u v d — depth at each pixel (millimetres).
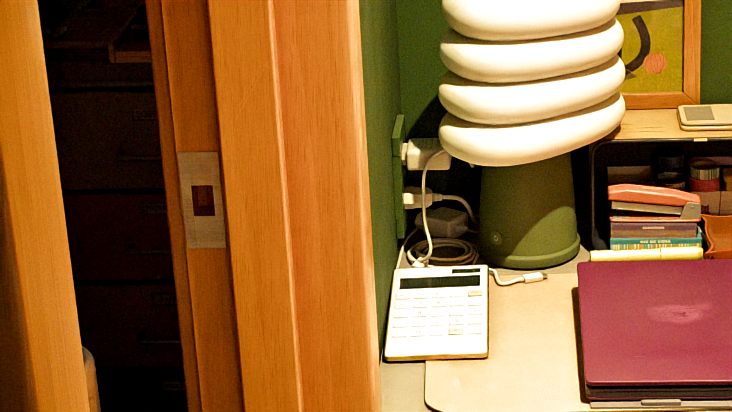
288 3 1420
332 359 1540
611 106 1878
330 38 1428
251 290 1504
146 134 2676
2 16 521
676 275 1805
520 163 1824
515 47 1789
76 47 2677
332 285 1512
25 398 548
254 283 1501
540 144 1815
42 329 557
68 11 3191
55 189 574
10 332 540
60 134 2689
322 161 1470
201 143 1470
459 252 1979
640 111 1981
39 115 557
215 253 1508
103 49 2677
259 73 1428
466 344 1743
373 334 1552
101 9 2833
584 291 1784
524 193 1895
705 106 1956
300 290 1517
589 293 1780
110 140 2685
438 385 1683
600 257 1920
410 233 2028
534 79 1807
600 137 1874
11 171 528
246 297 1507
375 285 1720
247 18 1411
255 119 1444
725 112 1936
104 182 2713
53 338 569
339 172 1472
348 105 1448
